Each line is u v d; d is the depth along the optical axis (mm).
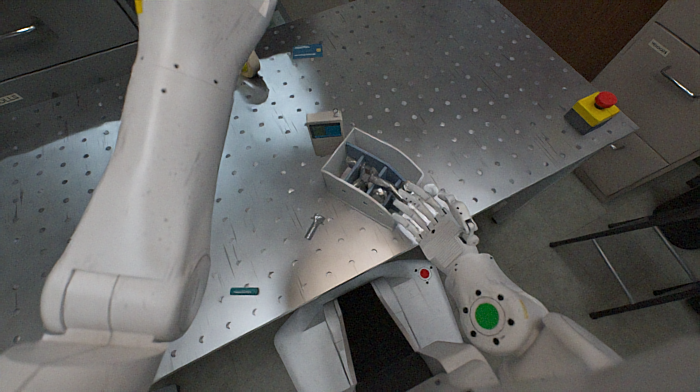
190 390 1075
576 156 655
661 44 933
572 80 750
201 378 1090
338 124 562
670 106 978
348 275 548
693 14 842
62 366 163
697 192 1163
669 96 970
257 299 531
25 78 761
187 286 235
